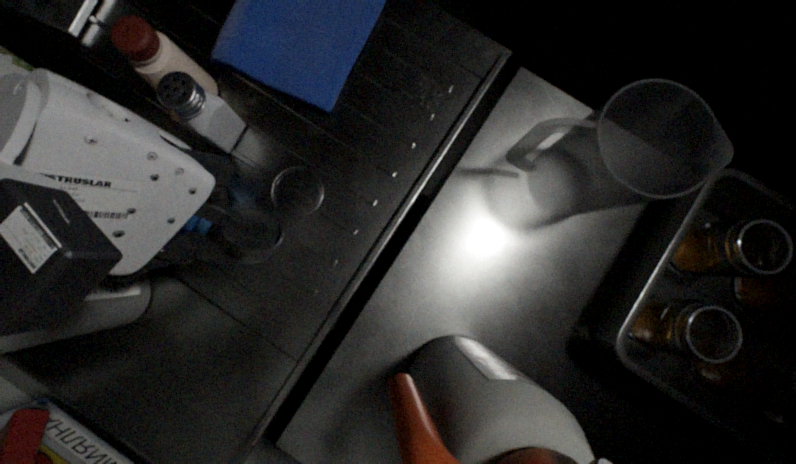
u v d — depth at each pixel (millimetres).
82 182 167
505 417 211
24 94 144
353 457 397
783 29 1330
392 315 412
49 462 168
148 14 417
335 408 402
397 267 417
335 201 398
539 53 1325
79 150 160
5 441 151
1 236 112
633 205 422
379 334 410
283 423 465
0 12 421
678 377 400
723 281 410
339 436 399
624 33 1332
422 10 415
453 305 412
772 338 404
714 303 407
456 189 425
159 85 308
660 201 423
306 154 403
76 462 185
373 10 406
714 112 1301
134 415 305
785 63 1318
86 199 174
